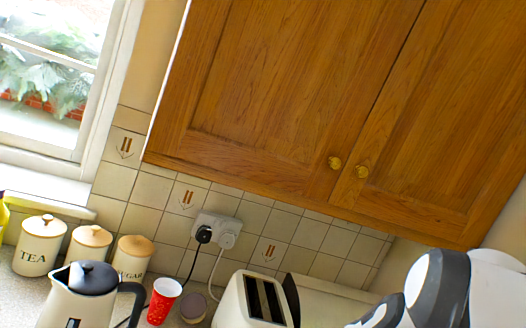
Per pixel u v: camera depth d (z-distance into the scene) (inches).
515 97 39.63
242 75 34.73
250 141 37.12
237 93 35.18
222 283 56.29
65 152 54.33
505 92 39.29
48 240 44.91
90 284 34.78
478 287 17.67
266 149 37.68
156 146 35.58
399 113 38.26
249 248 55.12
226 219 51.79
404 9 35.06
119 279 36.91
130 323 39.03
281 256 56.37
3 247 48.82
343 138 38.22
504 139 41.18
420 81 37.85
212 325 47.27
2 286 43.51
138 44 44.44
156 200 50.58
